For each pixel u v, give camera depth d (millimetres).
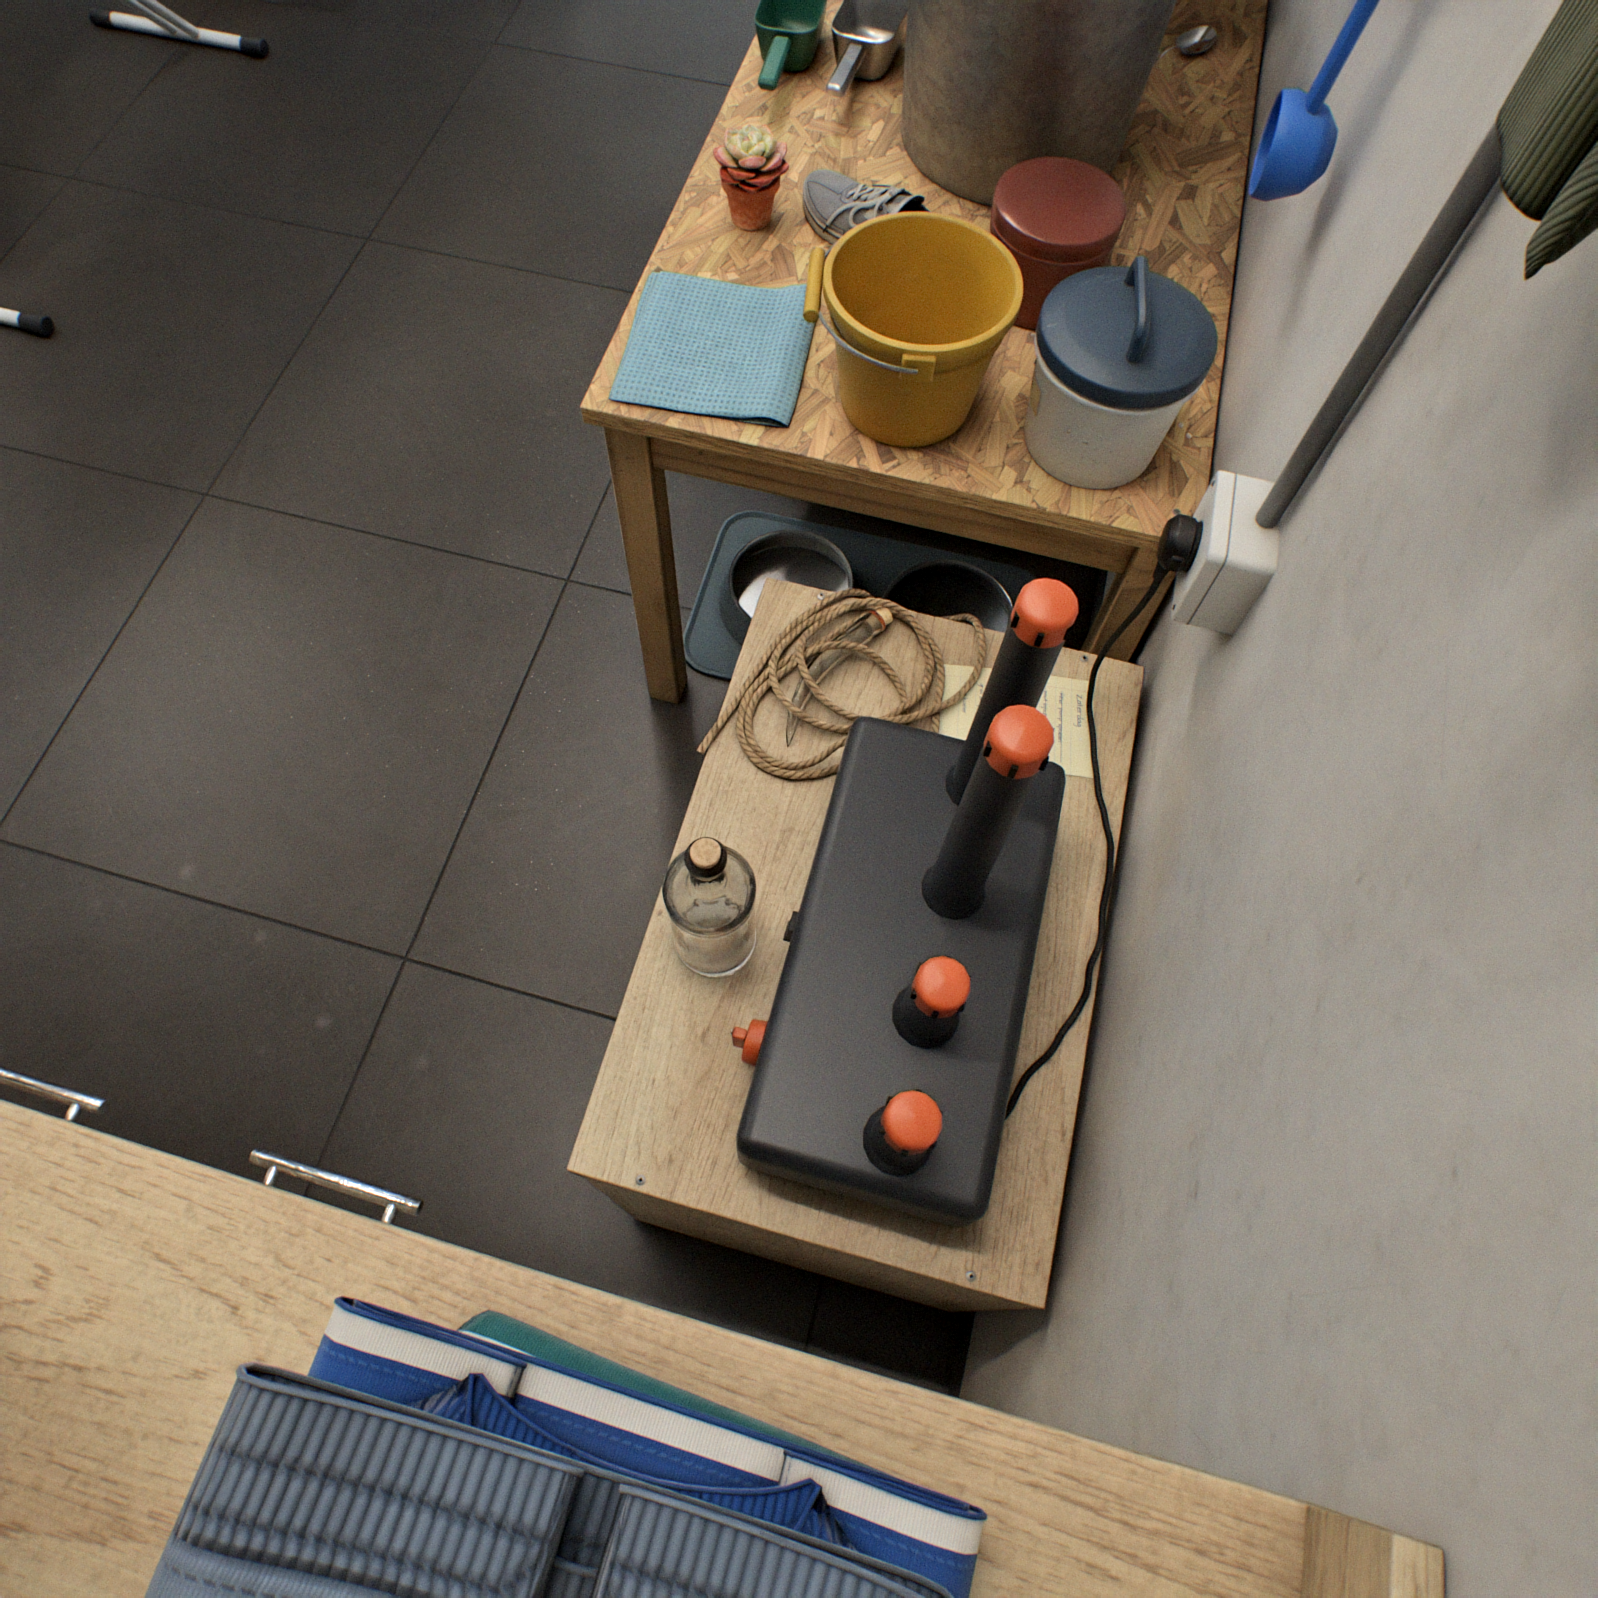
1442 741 467
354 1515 229
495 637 1614
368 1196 810
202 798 1497
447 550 1680
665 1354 405
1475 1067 383
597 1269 1251
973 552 1689
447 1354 358
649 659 1478
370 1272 415
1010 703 767
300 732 1543
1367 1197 433
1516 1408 319
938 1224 865
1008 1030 837
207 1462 228
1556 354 450
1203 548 793
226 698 1565
